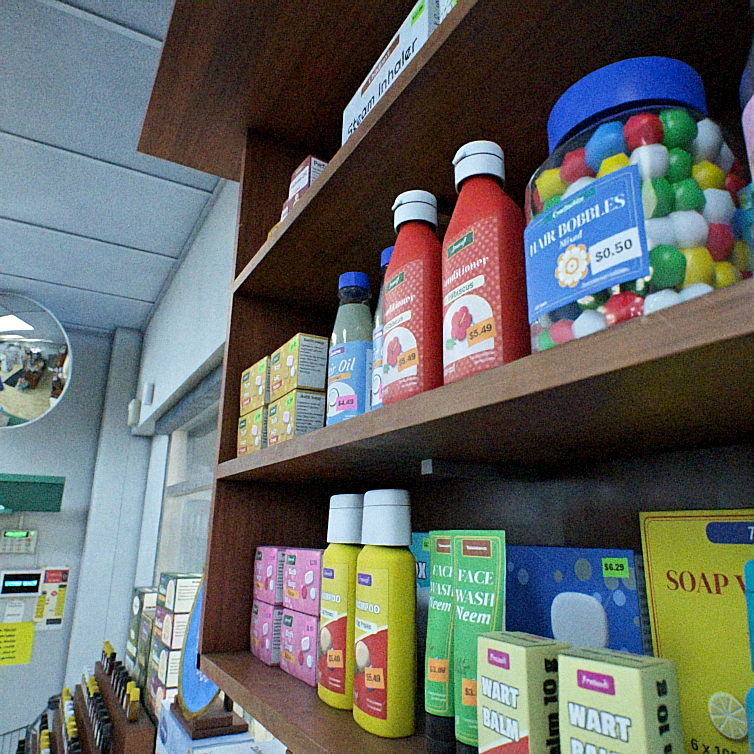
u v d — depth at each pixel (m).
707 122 0.257
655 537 0.377
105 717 1.283
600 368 0.220
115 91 1.615
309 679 0.519
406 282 0.394
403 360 0.382
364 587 0.429
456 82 0.396
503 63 0.379
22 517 3.214
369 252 0.638
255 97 0.761
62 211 2.233
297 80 0.731
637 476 0.439
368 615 0.417
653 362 0.203
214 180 2.022
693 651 0.345
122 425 3.383
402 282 0.398
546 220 0.275
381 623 0.405
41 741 1.505
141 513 3.330
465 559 0.350
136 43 1.457
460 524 0.615
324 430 0.436
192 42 0.677
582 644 0.414
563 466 0.504
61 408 3.439
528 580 0.467
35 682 3.091
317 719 0.423
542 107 0.418
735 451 0.379
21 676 3.067
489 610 0.324
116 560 3.214
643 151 0.245
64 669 3.167
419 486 0.693
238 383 0.731
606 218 0.244
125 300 3.093
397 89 0.411
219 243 1.958
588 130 0.317
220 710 1.000
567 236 0.261
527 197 0.529
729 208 0.247
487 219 0.338
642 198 0.241
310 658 0.522
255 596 0.664
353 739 0.383
